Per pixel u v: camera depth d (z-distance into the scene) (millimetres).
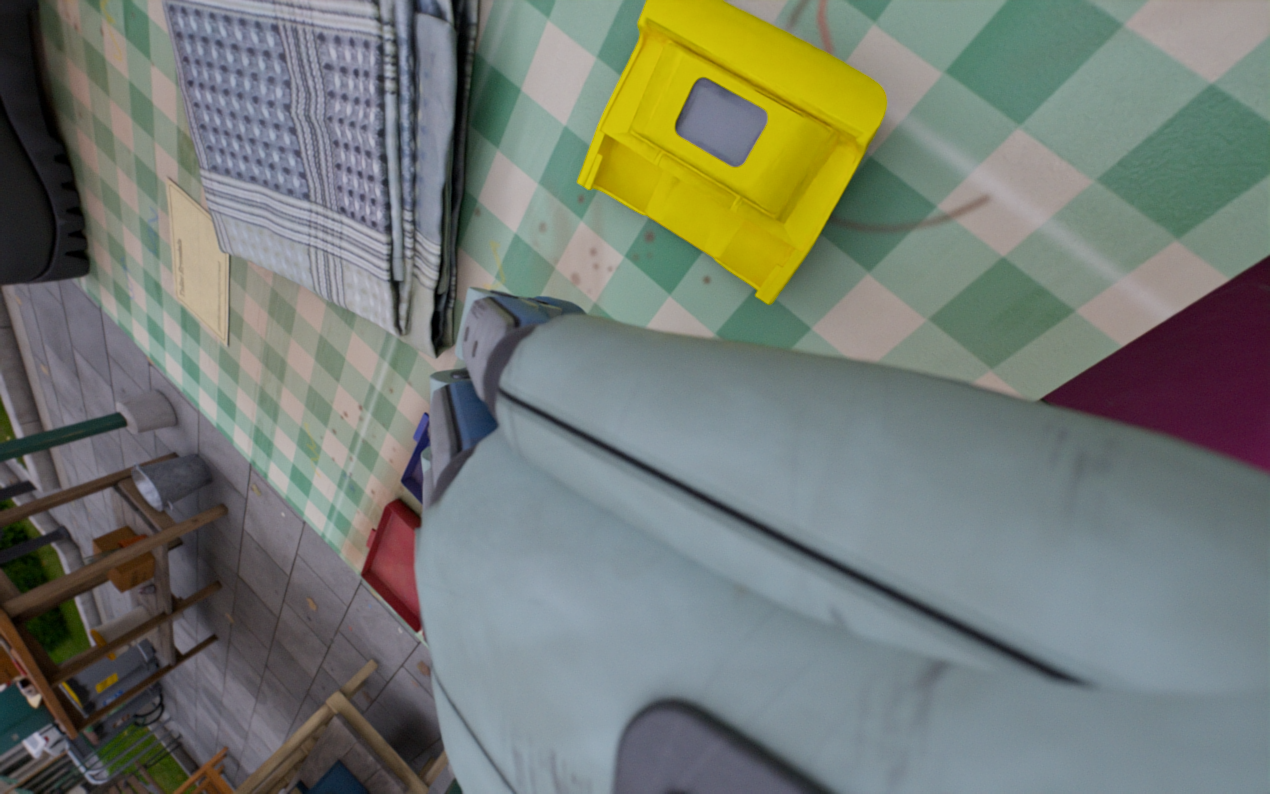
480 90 175
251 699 3727
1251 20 94
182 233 305
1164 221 109
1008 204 120
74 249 372
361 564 364
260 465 382
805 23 125
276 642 2884
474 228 199
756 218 130
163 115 269
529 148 174
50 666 2362
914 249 132
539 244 187
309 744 2574
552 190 176
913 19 116
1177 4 97
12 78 295
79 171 339
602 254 176
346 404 292
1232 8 94
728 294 161
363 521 338
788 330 156
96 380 2623
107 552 2271
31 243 347
